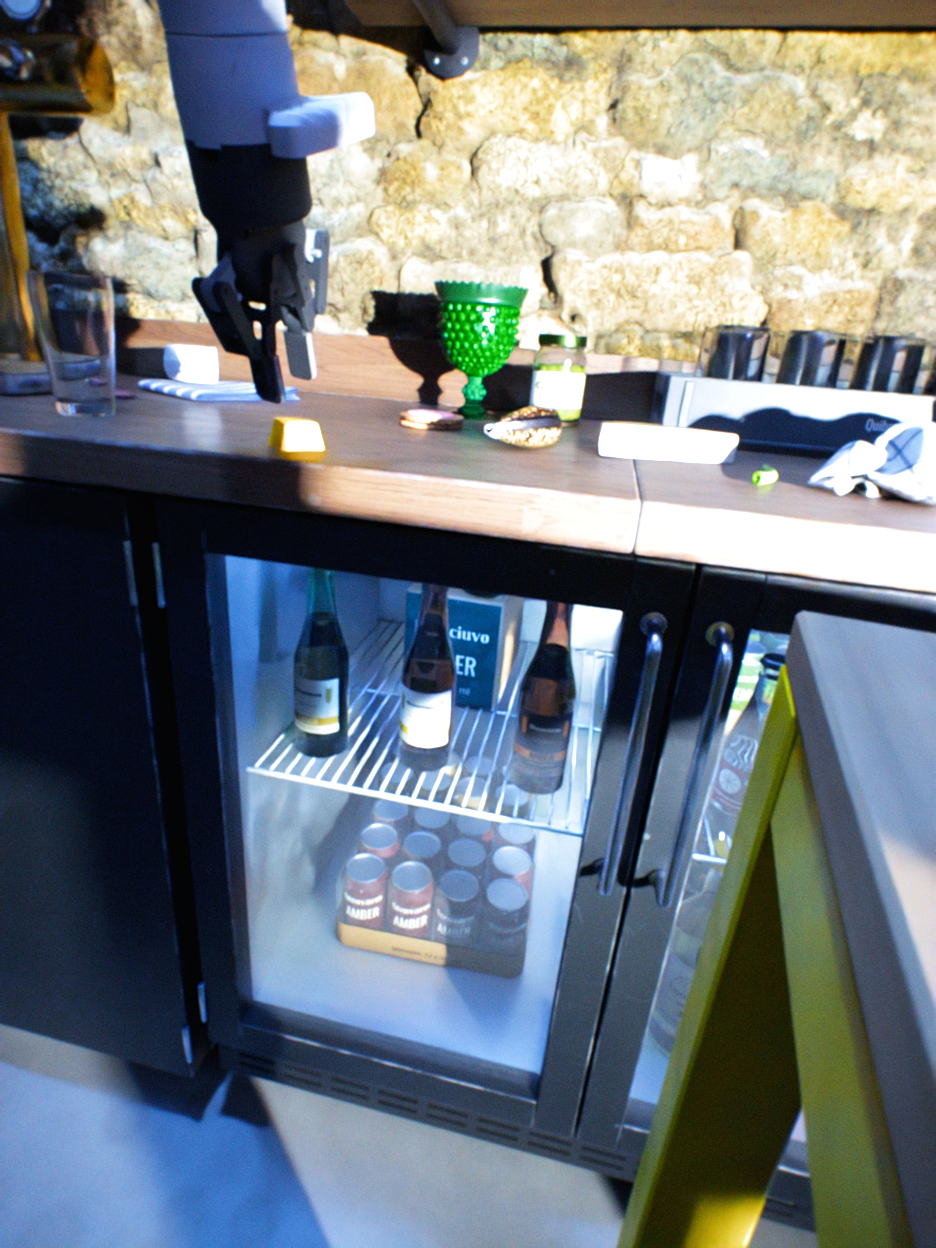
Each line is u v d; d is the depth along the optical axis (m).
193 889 0.796
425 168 0.975
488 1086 0.762
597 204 0.954
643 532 0.488
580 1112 0.752
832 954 0.111
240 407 0.823
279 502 0.539
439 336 0.867
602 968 0.659
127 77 1.015
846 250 0.919
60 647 0.649
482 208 0.994
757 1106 0.215
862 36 0.827
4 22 1.028
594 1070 0.712
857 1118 0.089
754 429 0.774
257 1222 0.816
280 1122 0.920
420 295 1.034
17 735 0.704
